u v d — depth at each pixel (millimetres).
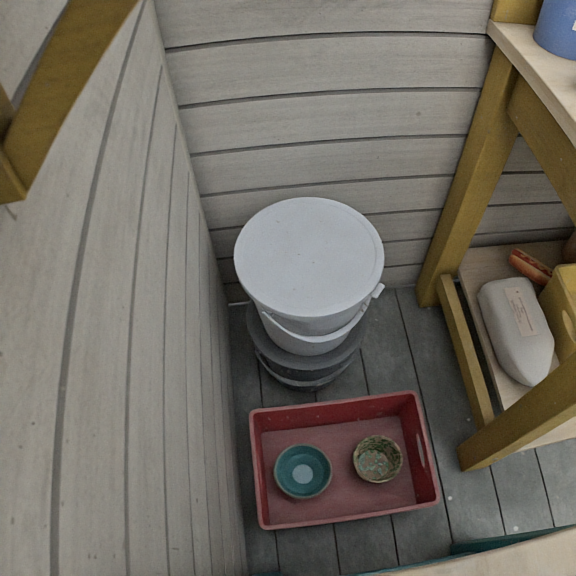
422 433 1020
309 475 1122
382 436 1085
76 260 317
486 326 1100
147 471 407
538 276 1155
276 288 832
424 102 832
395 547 1037
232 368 1297
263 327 1077
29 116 166
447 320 1207
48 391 245
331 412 1114
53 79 154
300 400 1244
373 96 814
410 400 1096
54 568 211
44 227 262
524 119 702
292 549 1039
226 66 729
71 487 251
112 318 373
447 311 1201
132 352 417
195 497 592
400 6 656
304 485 1105
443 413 1209
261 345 1052
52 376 253
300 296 822
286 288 832
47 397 243
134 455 379
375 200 1069
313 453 1124
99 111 372
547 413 702
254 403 1242
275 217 919
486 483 1102
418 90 809
